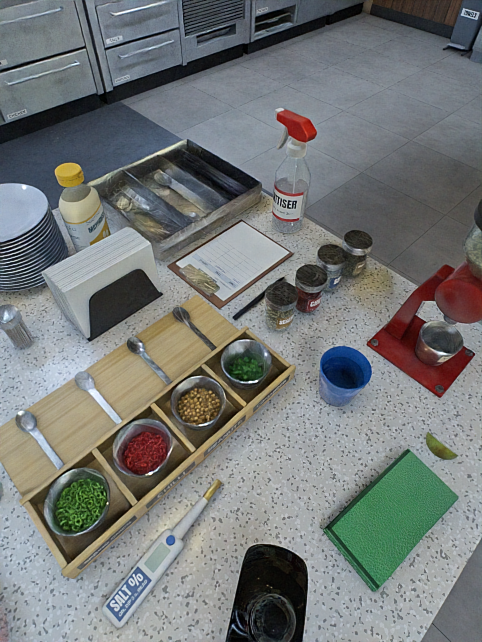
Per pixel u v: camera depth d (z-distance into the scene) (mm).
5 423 604
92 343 701
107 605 462
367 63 3727
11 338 688
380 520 522
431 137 2929
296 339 715
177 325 721
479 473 578
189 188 966
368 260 840
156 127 2942
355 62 3736
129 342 689
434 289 592
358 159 2732
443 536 527
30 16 2381
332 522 519
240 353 665
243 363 663
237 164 2667
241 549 514
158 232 875
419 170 2665
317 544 519
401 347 699
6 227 701
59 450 581
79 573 492
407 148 2830
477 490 564
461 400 648
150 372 661
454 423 624
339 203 2431
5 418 615
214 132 2914
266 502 549
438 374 667
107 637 458
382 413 632
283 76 3520
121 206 928
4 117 2633
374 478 571
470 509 548
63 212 705
